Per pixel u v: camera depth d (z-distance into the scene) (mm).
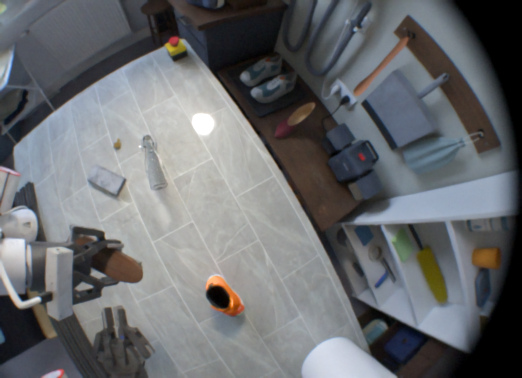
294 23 729
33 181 567
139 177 558
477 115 243
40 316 885
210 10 657
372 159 654
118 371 210
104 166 569
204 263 507
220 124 587
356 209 941
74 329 433
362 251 879
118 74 649
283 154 847
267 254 508
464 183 349
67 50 1177
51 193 555
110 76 649
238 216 531
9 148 1295
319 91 882
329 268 493
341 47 557
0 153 1247
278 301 480
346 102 726
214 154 568
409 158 521
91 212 540
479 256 266
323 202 800
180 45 603
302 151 849
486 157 259
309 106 804
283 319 468
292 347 447
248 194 542
